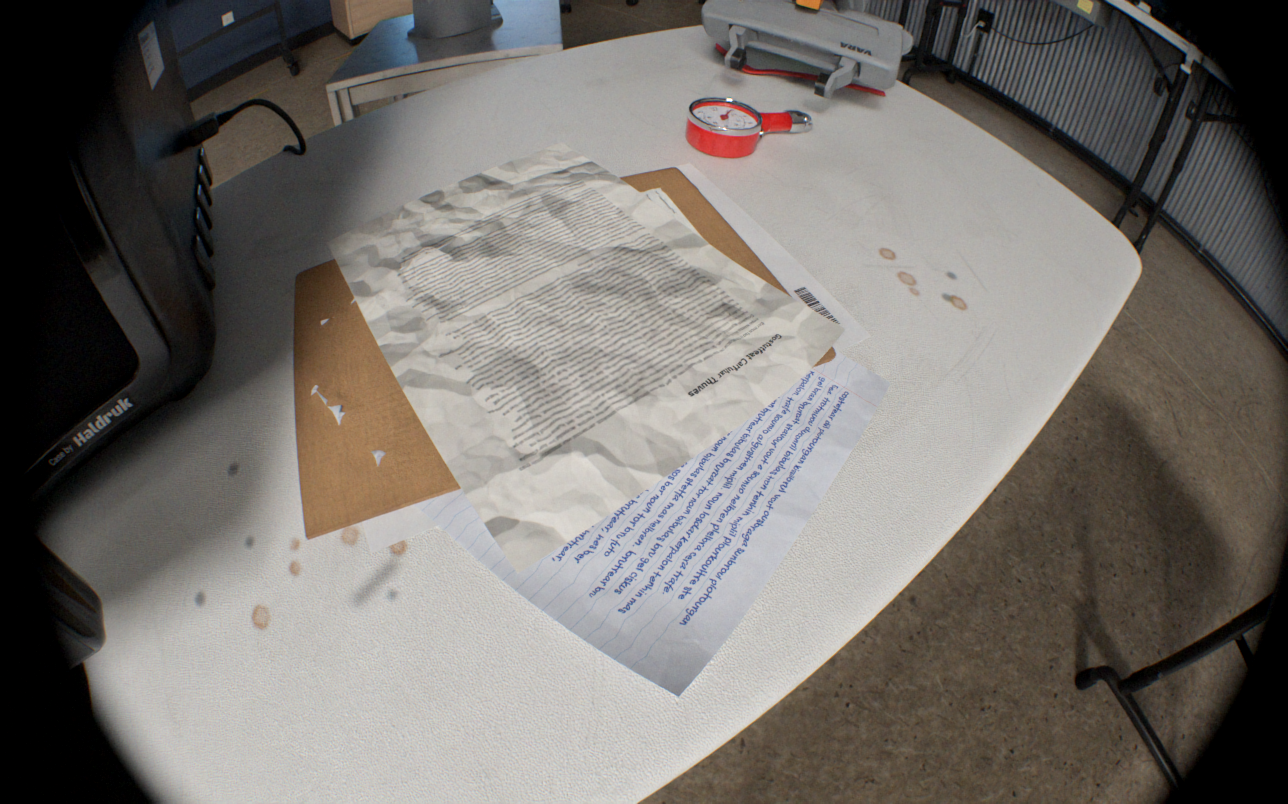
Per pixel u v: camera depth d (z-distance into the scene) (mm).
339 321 328
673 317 338
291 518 252
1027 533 936
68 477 227
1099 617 820
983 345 347
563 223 389
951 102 2161
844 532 266
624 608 239
